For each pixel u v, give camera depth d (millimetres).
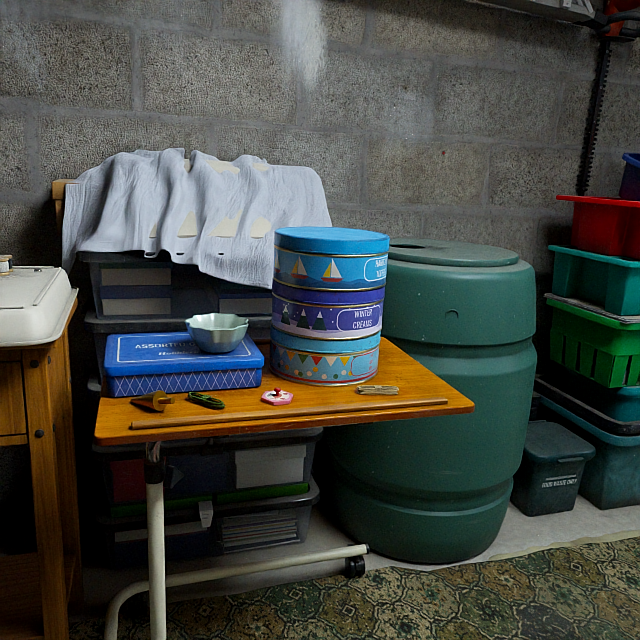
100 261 1206
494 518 1541
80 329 1633
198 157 1402
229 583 1426
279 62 1606
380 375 1089
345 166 1740
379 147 1756
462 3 1718
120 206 1284
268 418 876
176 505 1443
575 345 1872
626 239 1698
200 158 1401
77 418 1697
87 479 1754
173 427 833
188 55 1533
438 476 1417
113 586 1396
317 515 1723
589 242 1778
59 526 1004
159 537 892
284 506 1500
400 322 1369
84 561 1477
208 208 1301
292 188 1452
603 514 1808
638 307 1683
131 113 1528
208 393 962
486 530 1534
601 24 1731
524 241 2002
